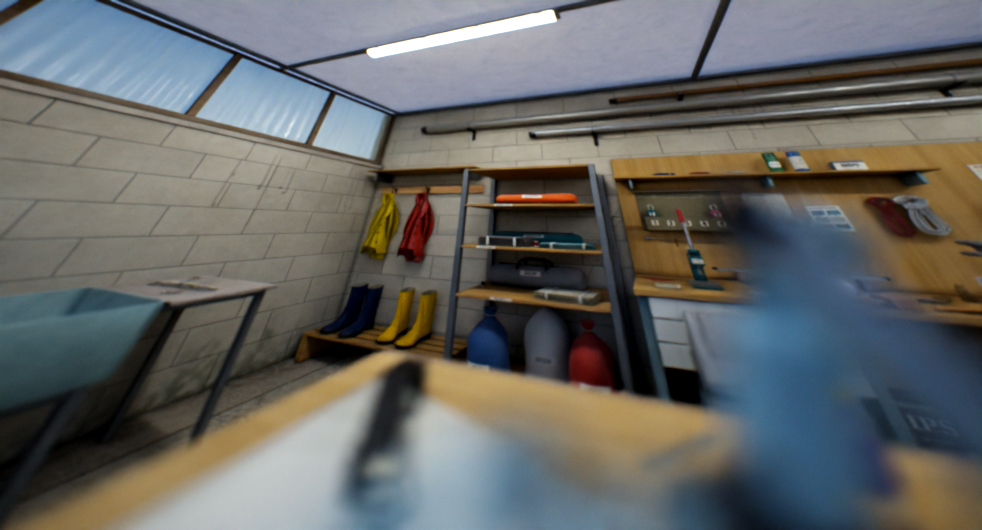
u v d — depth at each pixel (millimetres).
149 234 1605
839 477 161
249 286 1448
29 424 1199
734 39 2049
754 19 1834
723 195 215
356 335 2054
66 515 353
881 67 2199
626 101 2731
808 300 188
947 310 1156
